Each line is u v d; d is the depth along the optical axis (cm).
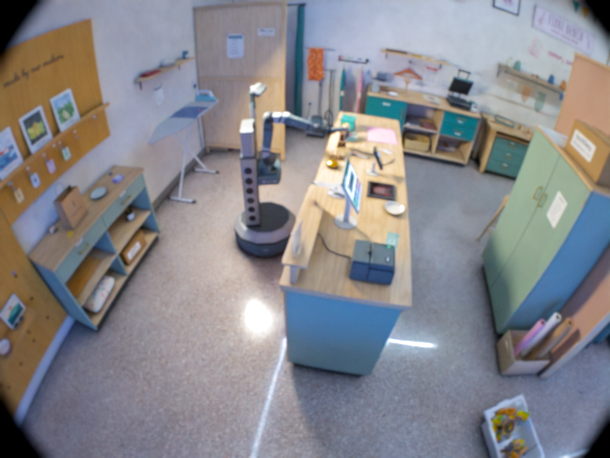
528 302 181.8
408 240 164.5
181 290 243.1
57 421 136.0
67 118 163.3
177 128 276.2
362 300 135.6
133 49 219.6
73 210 172.6
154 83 268.0
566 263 153.1
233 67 332.5
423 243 298.3
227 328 220.4
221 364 197.8
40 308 160.4
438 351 209.8
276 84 339.4
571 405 156.2
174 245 281.5
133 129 256.0
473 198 364.4
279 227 268.4
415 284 259.2
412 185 376.2
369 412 176.1
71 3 128.9
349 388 189.5
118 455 132.9
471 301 244.8
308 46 402.9
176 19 264.5
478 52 349.9
